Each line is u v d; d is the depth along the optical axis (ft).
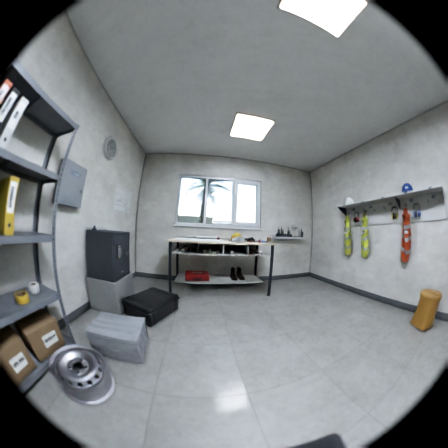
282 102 4.839
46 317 1.341
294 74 3.260
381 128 3.939
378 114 3.269
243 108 5.564
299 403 1.270
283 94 4.375
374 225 5.560
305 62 2.604
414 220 3.041
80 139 3.169
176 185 9.899
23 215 1.390
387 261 4.471
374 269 5.221
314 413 0.872
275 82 3.844
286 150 8.829
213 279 8.674
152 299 4.922
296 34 1.642
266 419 1.046
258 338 3.962
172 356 2.898
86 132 3.356
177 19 1.361
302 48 2.091
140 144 8.353
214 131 7.493
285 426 0.773
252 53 2.725
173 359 2.788
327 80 3.011
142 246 9.330
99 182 4.926
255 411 1.292
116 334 2.385
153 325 4.203
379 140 4.555
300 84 3.644
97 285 4.091
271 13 1.120
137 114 5.489
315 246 10.697
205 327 4.583
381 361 1.276
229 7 1.076
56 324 1.475
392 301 3.557
